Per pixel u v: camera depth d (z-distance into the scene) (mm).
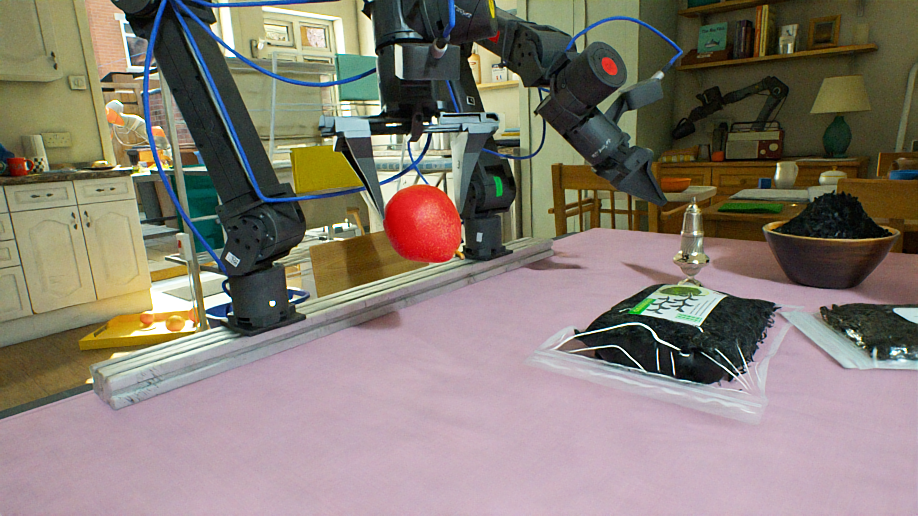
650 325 508
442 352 599
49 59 3153
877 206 1249
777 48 2876
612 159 731
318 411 483
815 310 669
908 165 1786
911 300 688
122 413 499
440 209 501
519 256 947
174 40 553
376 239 1944
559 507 346
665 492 355
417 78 428
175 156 2229
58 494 386
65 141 3483
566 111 685
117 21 14357
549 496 356
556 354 578
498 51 768
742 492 351
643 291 625
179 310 3356
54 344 3033
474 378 532
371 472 391
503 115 4248
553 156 3409
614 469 381
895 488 348
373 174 497
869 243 689
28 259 3032
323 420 467
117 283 3380
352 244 1867
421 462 400
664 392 485
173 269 4693
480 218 890
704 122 3316
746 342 507
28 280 3042
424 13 486
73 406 517
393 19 495
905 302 682
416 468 393
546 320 682
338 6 4929
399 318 717
